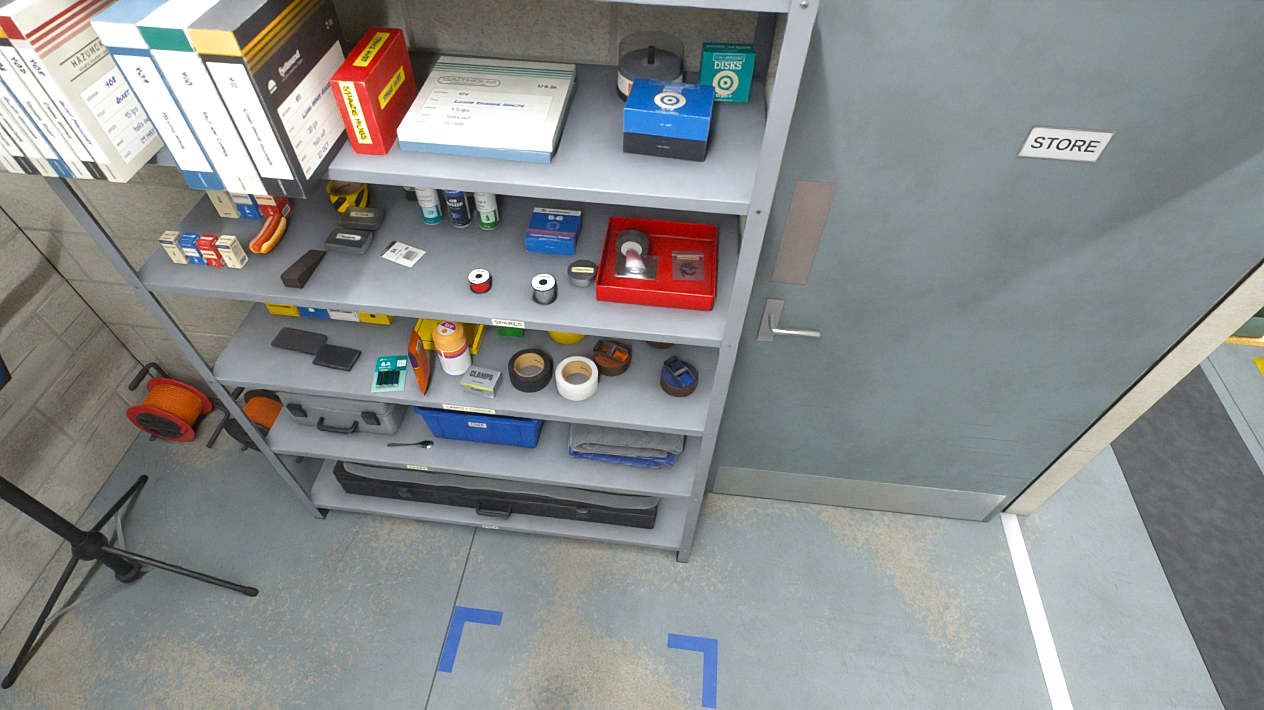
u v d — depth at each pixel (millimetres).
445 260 1526
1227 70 1120
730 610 2207
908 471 2209
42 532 2240
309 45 1059
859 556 2336
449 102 1216
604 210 1655
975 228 1425
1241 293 1543
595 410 1692
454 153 1179
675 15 1327
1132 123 1209
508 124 1170
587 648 2122
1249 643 2158
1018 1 1074
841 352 1784
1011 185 1335
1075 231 1403
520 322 1413
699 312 1431
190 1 937
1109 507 2474
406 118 1178
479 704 2013
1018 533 2398
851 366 1825
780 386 1929
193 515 2398
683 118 1118
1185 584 2282
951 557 2338
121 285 2223
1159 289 1498
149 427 2480
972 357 1742
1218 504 2483
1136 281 1487
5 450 2085
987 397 1863
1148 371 1788
